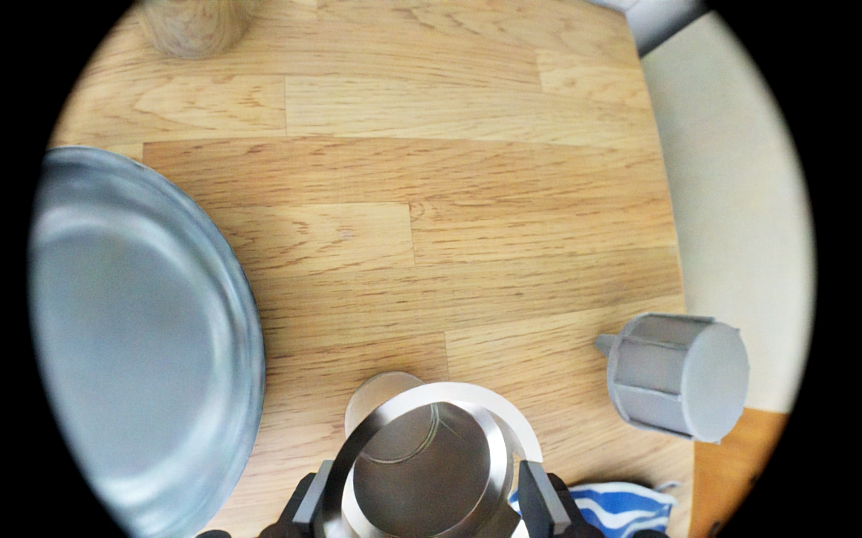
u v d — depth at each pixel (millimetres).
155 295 168
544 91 254
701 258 309
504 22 250
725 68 256
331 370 194
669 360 181
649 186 276
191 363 170
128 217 162
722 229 286
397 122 218
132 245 166
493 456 142
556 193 248
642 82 288
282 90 199
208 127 186
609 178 264
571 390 237
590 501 220
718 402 176
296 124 200
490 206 231
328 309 197
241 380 162
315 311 195
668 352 185
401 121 219
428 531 136
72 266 156
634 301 260
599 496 224
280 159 196
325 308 196
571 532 88
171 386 166
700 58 278
